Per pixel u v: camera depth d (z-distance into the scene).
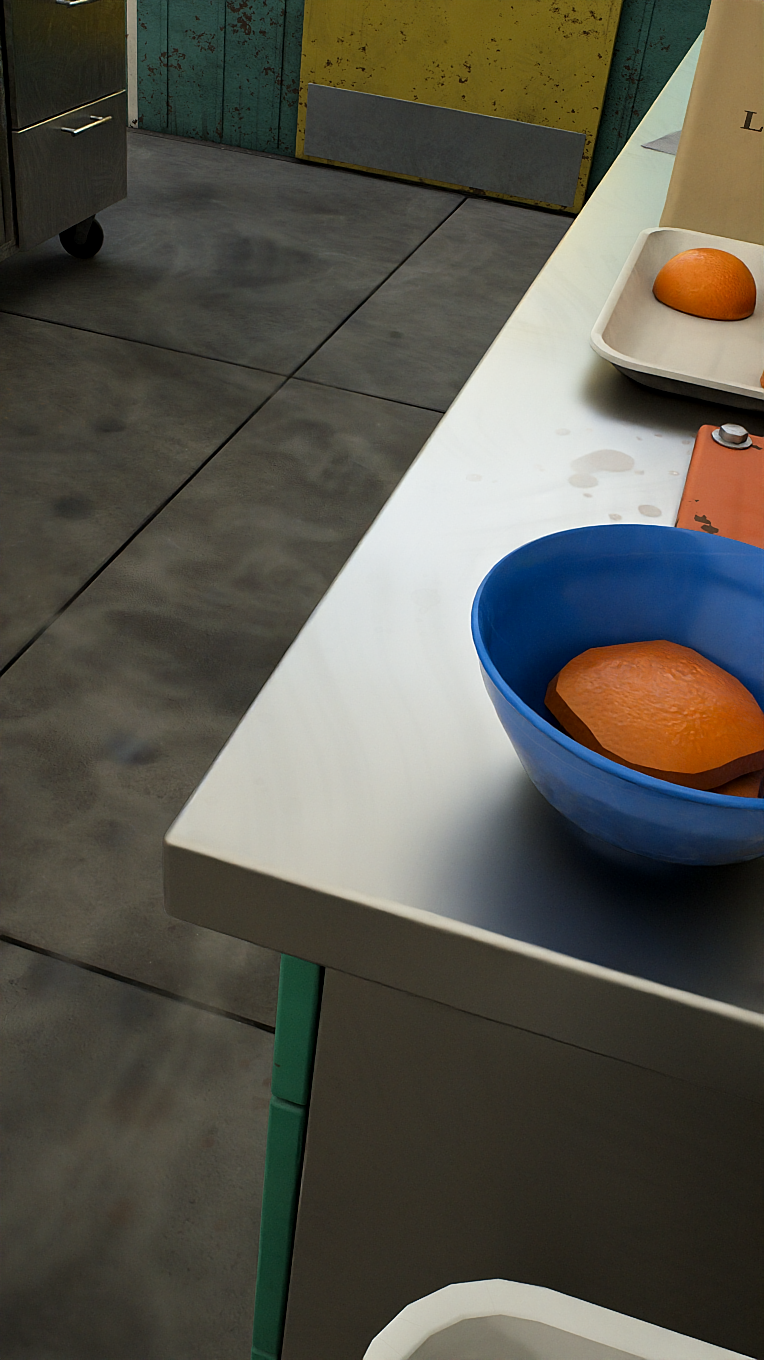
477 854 0.399
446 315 2.986
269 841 0.394
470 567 0.538
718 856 0.371
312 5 3.627
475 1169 0.498
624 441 0.656
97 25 2.627
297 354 2.705
